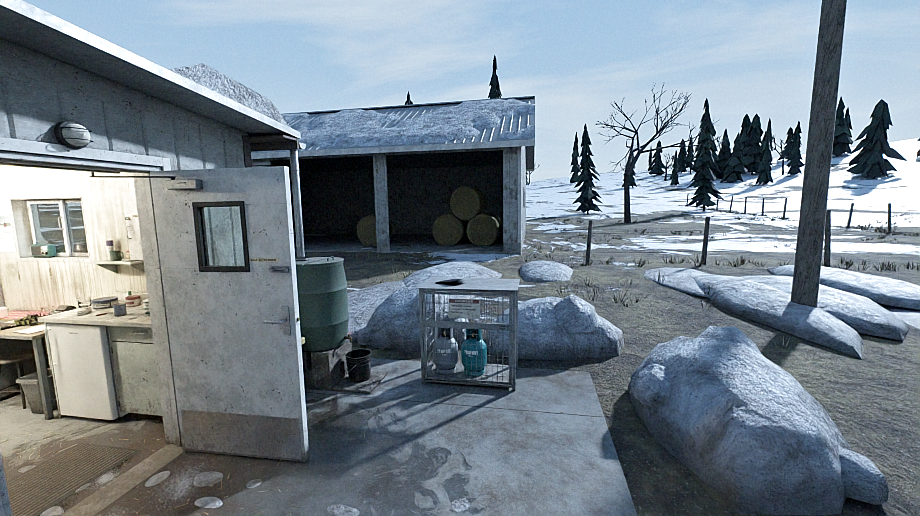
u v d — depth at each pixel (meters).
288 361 2.619
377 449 2.848
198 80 2.579
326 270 3.694
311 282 3.637
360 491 2.429
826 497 2.217
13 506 2.350
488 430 3.063
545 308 4.720
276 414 2.689
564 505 2.287
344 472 2.607
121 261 3.557
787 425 2.384
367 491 2.428
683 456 2.657
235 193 2.519
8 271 4.027
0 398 3.683
